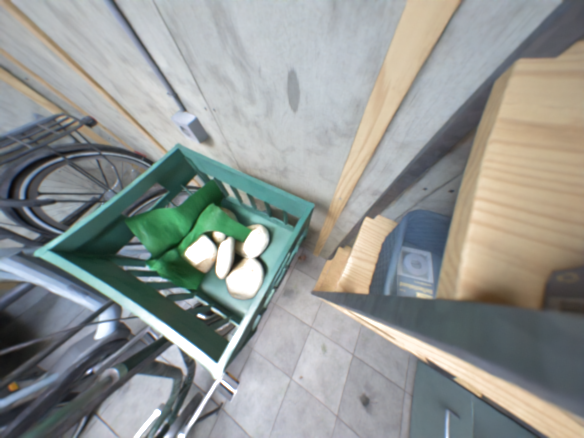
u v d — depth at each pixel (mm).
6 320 1256
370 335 1110
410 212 347
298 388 1024
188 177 524
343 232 720
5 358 1178
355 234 620
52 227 1021
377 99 246
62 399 839
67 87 884
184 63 387
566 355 59
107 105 823
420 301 118
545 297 96
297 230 350
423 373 947
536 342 65
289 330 1134
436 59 207
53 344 312
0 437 743
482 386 345
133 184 411
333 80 266
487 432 672
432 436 816
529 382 64
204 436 977
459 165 285
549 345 62
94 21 436
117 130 1090
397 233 352
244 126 455
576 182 122
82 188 1311
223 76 360
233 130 494
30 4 516
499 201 119
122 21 375
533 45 167
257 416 991
